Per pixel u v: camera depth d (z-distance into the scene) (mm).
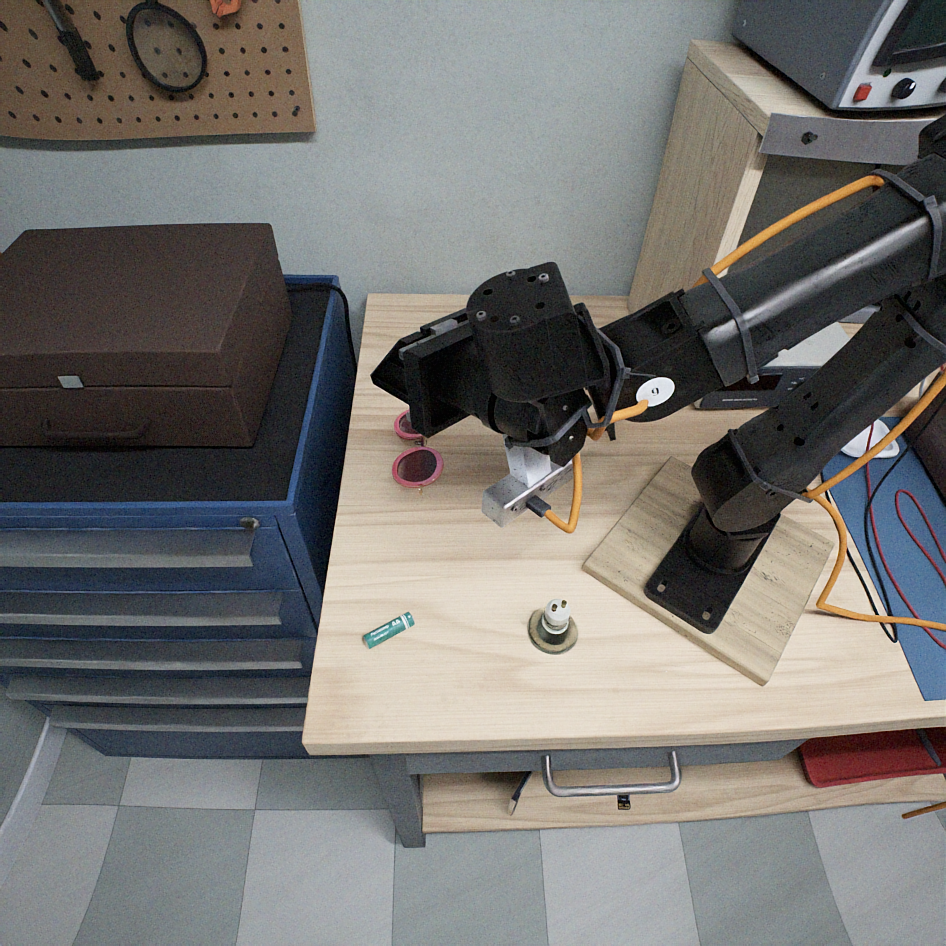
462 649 579
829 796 1144
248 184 833
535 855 1248
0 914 1153
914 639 596
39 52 683
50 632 856
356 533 660
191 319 624
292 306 890
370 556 642
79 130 740
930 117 524
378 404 793
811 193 861
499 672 566
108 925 1135
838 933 1163
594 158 822
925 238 335
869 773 1167
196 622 767
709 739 552
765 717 546
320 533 783
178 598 772
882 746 1202
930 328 394
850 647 592
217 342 601
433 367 469
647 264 852
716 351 383
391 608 604
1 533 658
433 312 927
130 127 741
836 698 558
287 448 710
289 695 978
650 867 1236
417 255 925
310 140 791
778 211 884
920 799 1141
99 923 1137
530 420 415
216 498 660
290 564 734
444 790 1141
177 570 735
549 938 1150
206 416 659
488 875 1221
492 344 364
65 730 1356
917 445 754
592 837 1272
